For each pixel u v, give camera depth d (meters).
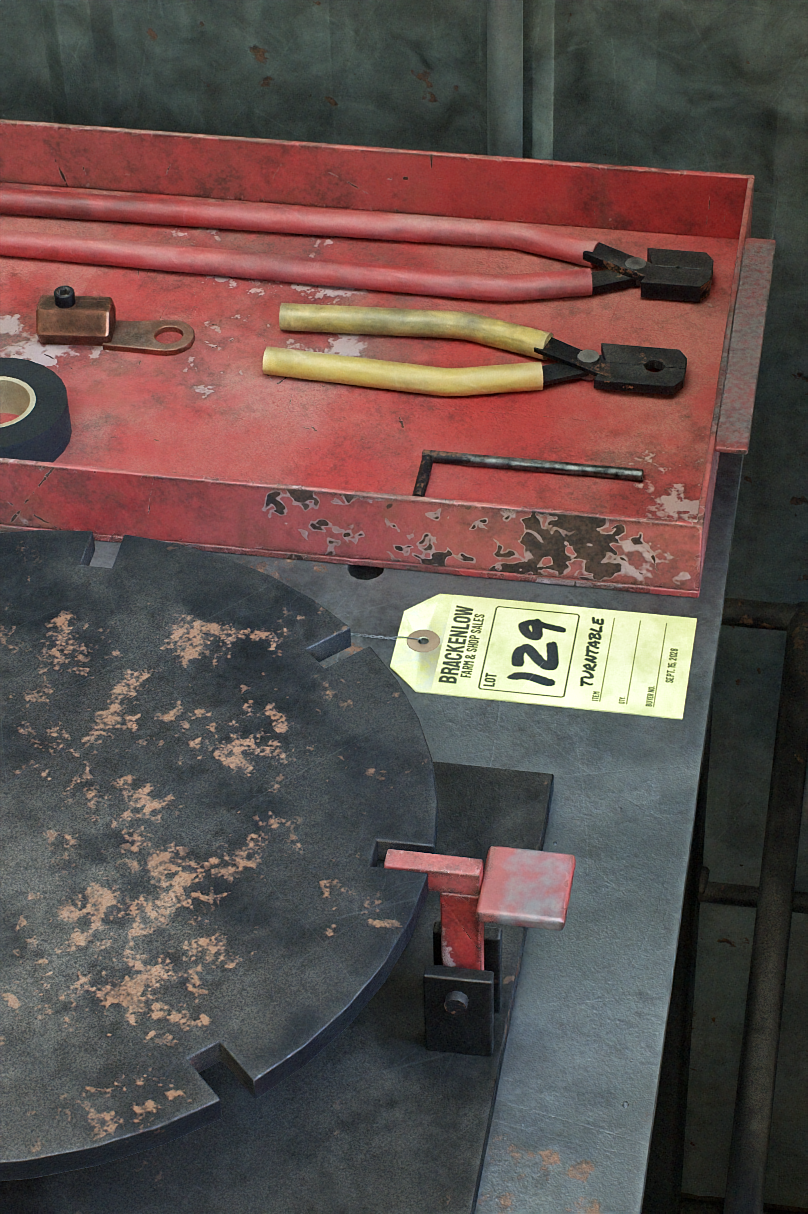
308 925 0.956
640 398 1.308
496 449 1.284
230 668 1.049
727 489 1.265
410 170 1.405
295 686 1.041
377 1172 0.985
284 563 1.236
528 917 0.965
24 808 0.999
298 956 0.946
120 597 1.080
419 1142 0.994
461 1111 1.004
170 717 1.031
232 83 1.505
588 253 1.374
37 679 1.048
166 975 0.941
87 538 1.105
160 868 0.977
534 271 1.384
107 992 0.937
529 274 1.360
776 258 1.518
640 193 1.391
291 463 1.280
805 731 1.391
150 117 1.528
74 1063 0.915
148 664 1.052
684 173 1.379
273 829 0.989
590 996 1.054
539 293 1.359
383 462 1.279
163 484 1.222
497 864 0.982
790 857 1.329
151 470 1.279
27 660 1.055
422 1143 0.994
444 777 1.124
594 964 1.065
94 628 1.067
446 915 0.988
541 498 1.258
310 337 1.349
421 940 1.062
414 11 1.458
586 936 1.075
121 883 0.972
